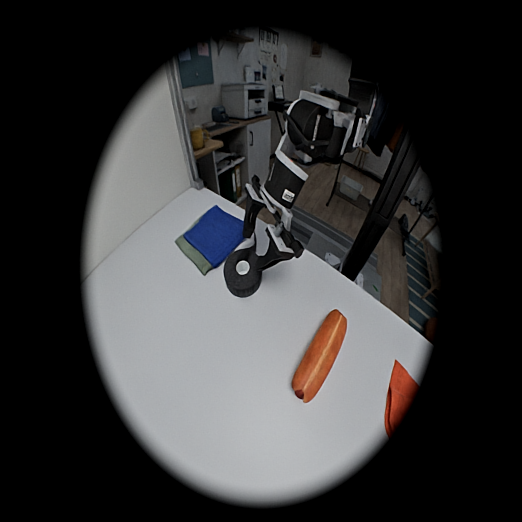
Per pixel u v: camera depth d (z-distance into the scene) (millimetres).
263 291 298
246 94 1137
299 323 264
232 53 1148
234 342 244
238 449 163
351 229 1599
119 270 314
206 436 169
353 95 245
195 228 374
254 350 239
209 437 168
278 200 206
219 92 1277
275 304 283
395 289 1171
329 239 1481
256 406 194
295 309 278
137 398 181
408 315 1026
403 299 1112
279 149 207
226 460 154
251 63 1377
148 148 339
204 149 798
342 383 207
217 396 199
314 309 278
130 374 198
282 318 269
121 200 328
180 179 474
